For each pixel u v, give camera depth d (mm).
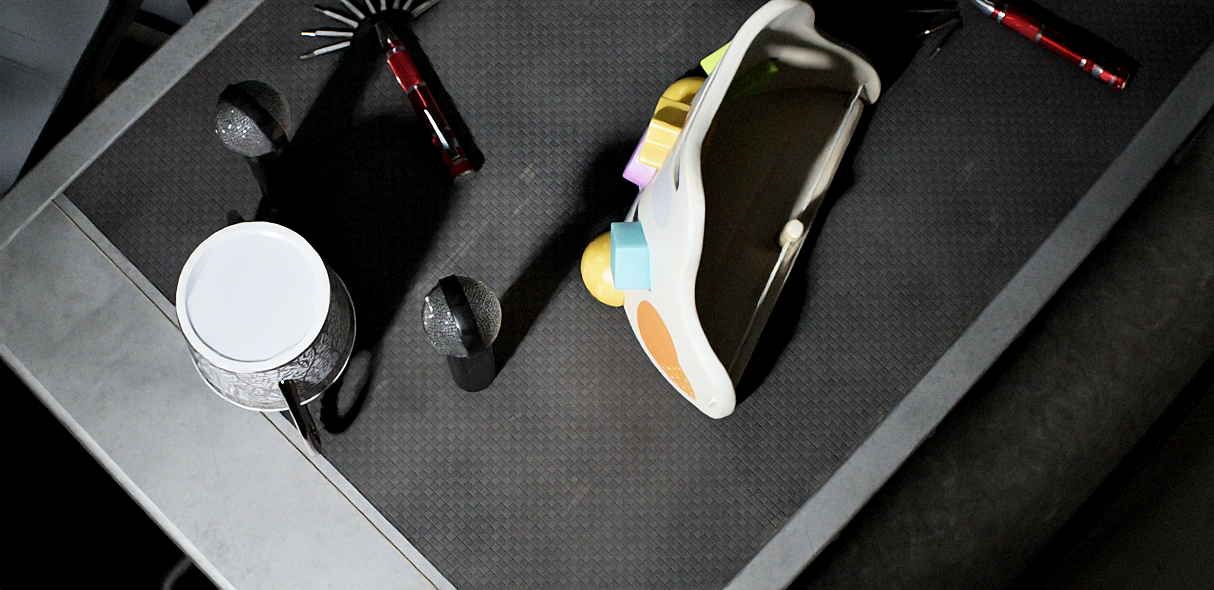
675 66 995
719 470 944
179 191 1012
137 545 1602
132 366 992
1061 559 1408
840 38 988
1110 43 969
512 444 959
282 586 956
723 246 950
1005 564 1509
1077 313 1549
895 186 966
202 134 1018
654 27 1002
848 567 1526
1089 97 964
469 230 988
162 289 1000
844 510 929
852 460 934
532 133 996
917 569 1518
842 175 971
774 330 957
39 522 1616
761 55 886
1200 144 1569
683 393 949
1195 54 962
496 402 965
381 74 1013
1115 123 959
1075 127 961
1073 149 959
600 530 944
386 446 967
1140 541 1100
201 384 985
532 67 1004
